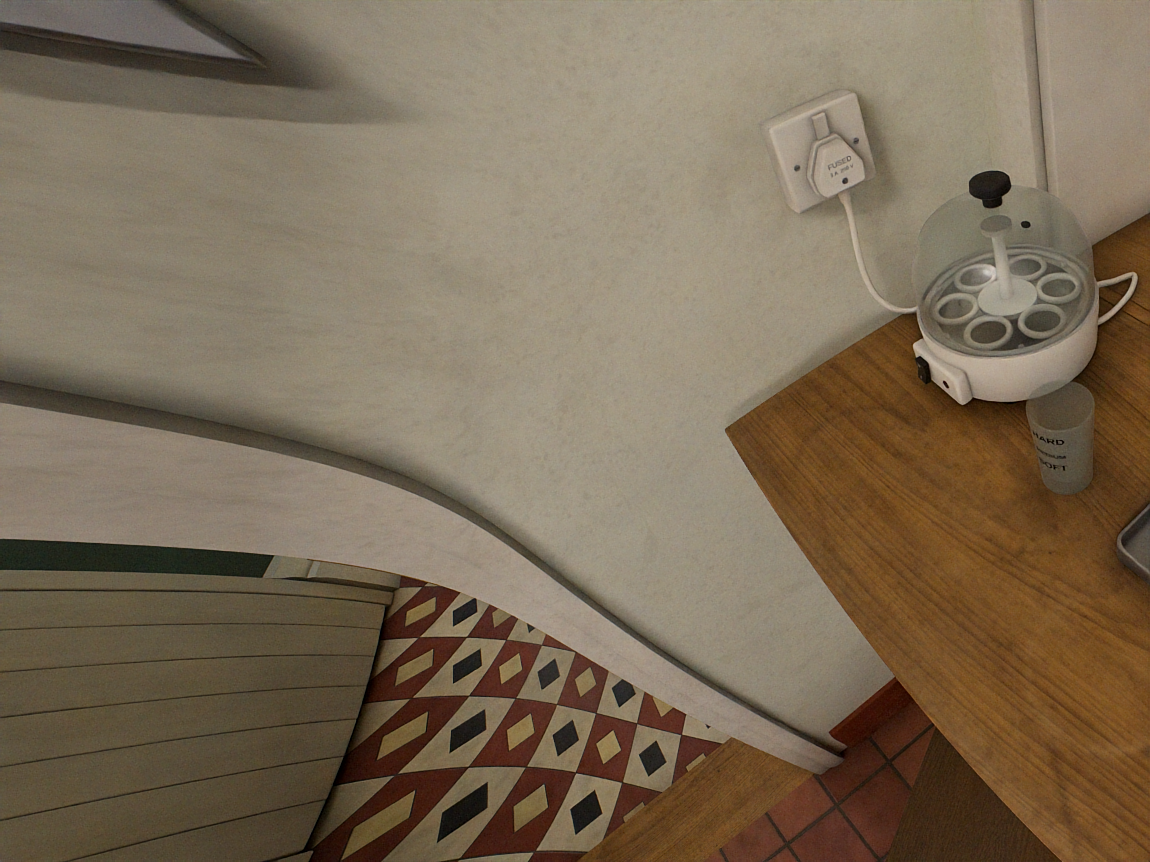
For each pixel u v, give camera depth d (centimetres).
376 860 93.8
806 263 55.6
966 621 40.4
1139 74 58.5
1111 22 51.6
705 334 50.8
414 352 31.1
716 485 60.3
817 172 46.0
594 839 93.7
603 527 50.4
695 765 107.3
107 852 88.2
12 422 25.6
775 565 73.4
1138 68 57.9
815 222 53.9
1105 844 31.0
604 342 42.8
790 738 92.6
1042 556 43.7
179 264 25.8
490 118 28.4
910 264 65.5
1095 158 61.2
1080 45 50.8
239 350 27.6
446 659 118.0
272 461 29.0
